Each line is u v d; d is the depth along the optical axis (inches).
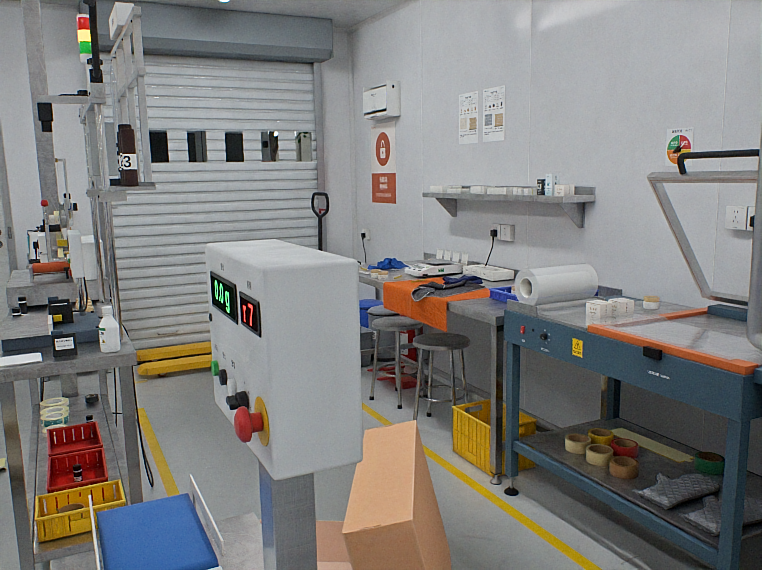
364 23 203.16
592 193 123.94
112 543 42.76
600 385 127.44
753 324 19.99
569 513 103.92
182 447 132.49
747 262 97.99
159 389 169.43
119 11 91.28
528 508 105.72
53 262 120.02
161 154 310.92
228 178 201.78
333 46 211.68
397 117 190.59
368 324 198.69
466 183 162.10
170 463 125.13
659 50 108.44
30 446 114.43
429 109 174.51
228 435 138.20
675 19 105.20
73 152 183.56
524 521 101.75
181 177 195.72
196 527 44.51
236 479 117.94
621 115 116.83
